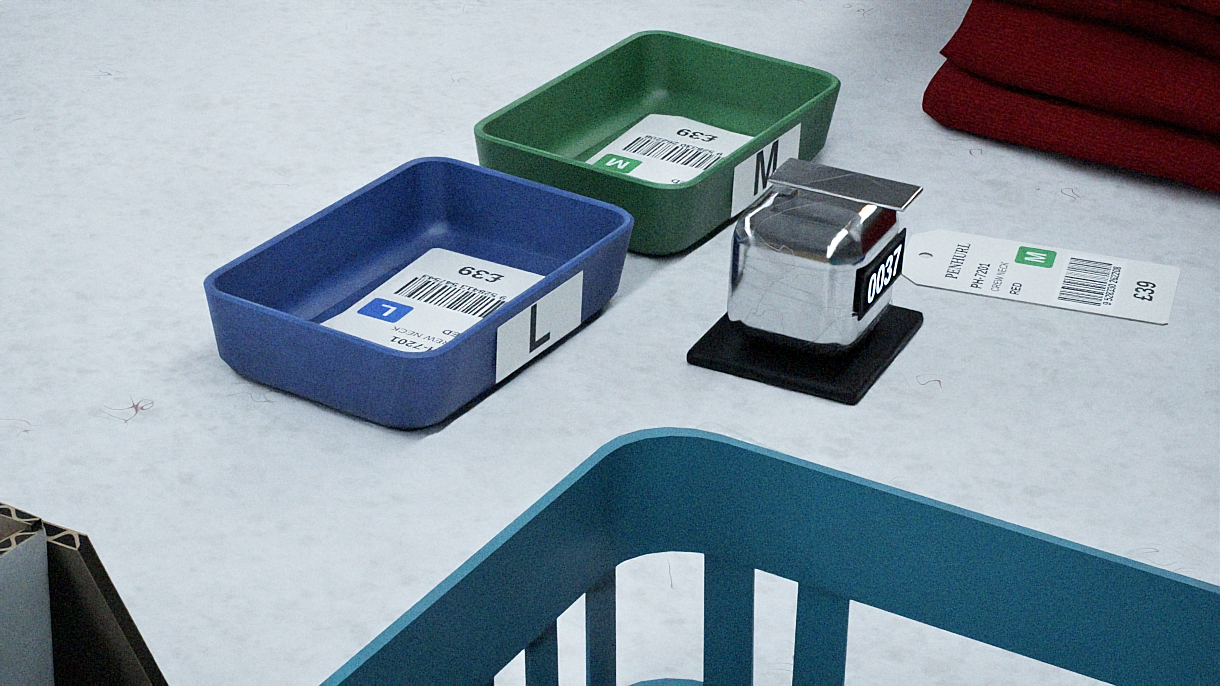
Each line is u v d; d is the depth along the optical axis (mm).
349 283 876
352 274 879
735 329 849
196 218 926
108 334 849
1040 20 1018
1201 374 859
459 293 871
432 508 766
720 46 1008
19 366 828
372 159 976
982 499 784
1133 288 910
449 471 785
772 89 1001
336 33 1083
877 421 822
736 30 1106
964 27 1022
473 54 1070
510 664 700
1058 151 997
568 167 910
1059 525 773
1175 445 818
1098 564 596
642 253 918
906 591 620
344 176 962
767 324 840
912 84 1063
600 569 631
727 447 633
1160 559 760
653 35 1018
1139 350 872
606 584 636
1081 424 826
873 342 857
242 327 811
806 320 833
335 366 798
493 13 1111
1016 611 609
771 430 814
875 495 618
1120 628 598
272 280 846
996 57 1012
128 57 1051
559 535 611
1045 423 826
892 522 618
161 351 841
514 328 819
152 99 1016
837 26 1116
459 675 581
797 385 834
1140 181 990
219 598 721
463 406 819
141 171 958
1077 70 996
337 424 806
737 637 646
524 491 777
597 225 882
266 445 793
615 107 1006
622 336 864
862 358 847
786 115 1001
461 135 999
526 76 1052
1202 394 847
